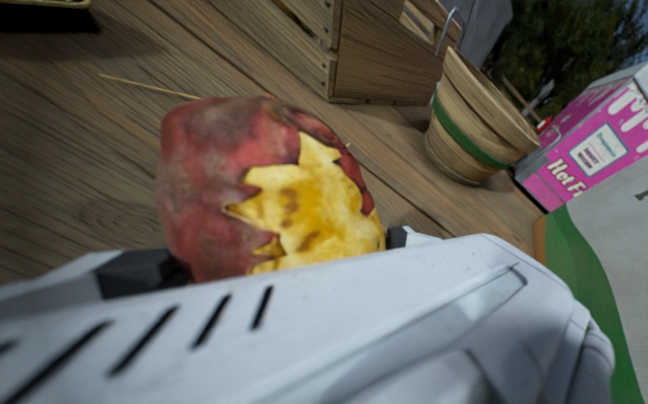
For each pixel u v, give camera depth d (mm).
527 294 63
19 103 102
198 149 51
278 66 241
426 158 354
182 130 51
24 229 85
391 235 108
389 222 217
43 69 114
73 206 95
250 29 228
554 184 2610
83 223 94
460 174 356
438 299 53
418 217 252
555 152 2340
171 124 51
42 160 97
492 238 113
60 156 101
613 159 2206
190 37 186
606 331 207
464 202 354
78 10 129
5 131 95
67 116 110
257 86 204
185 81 161
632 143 2055
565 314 59
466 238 103
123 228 101
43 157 98
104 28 145
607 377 53
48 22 122
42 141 100
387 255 67
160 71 153
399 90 368
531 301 60
